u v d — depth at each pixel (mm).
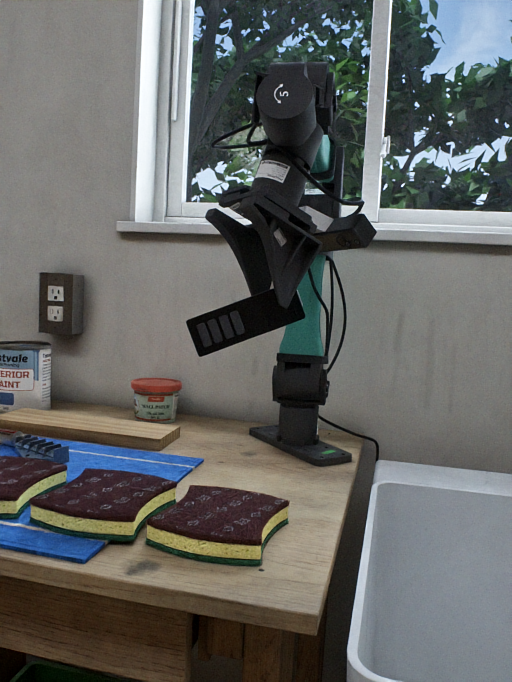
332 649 1115
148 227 1108
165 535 555
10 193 1192
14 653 1175
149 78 1142
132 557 541
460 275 1003
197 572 520
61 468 693
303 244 645
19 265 1201
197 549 542
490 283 992
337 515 669
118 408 1157
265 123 597
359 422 1065
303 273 641
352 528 1085
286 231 631
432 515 846
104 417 997
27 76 1160
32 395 1071
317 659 972
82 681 1134
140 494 622
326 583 515
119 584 499
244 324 650
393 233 1005
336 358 988
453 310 1010
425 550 849
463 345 1011
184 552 546
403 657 861
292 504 696
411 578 855
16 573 524
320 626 966
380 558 855
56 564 519
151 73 1149
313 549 578
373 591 769
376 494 805
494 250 986
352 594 1096
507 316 990
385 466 933
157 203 1209
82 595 553
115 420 981
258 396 1105
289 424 917
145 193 1167
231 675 1169
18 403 1061
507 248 981
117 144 1128
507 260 983
